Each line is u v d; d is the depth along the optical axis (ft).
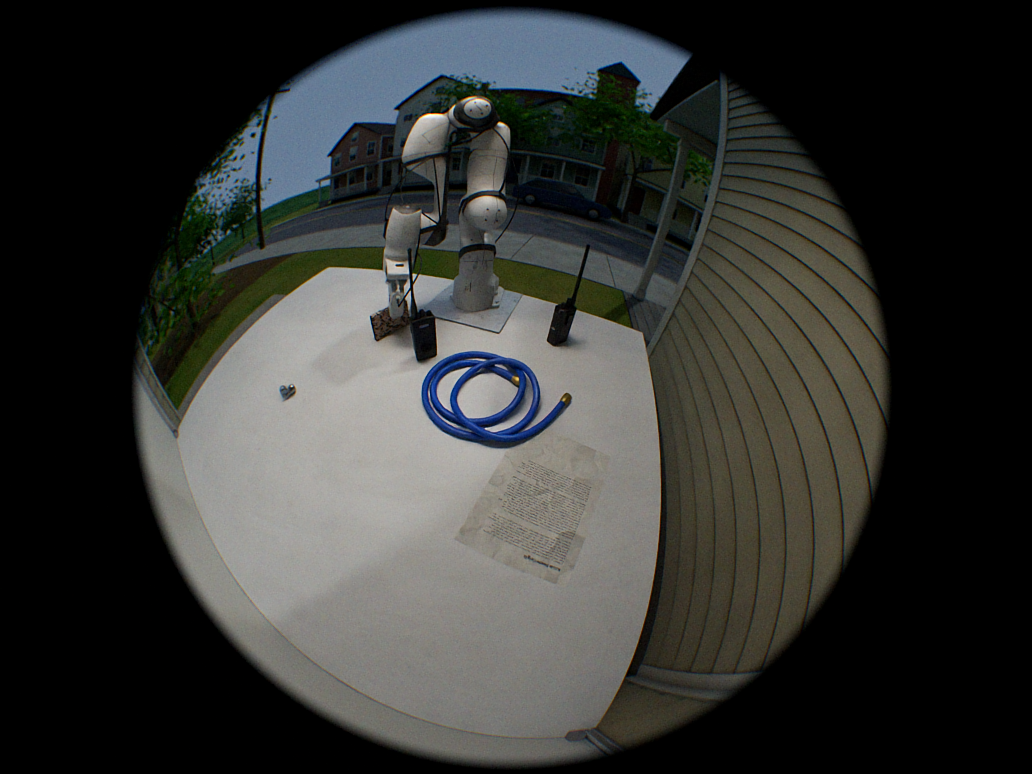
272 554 0.774
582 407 2.004
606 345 2.645
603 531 1.344
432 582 1.032
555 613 0.977
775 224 1.193
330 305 2.610
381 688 0.388
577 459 1.681
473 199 1.743
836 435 0.537
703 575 1.682
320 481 1.262
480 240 2.205
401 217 1.501
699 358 3.409
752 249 1.867
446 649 0.749
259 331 2.147
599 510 1.440
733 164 1.539
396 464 1.475
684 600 1.703
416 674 0.566
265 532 0.852
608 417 1.968
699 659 0.679
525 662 0.735
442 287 3.066
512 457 1.636
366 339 2.229
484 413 1.845
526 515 1.383
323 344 2.113
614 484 1.574
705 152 3.966
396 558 1.082
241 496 0.912
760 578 0.817
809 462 0.845
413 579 1.021
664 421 4.217
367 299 2.741
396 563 1.062
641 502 1.489
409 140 1.170
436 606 0.936
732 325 2.564
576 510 1.431
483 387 2.010
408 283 3.086
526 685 0.602
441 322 2.530
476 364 2.121
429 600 0.954
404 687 0.457
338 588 0.838
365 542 1.096
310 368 1.878
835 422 0.580
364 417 1.660
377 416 1.686
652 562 1.186
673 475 3.371
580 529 1.347
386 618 0.807
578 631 0.889
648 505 1.474
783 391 1.436
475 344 2.351
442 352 2.223
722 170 1.950
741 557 1.264
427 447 1.596
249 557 0.636
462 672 0.644
